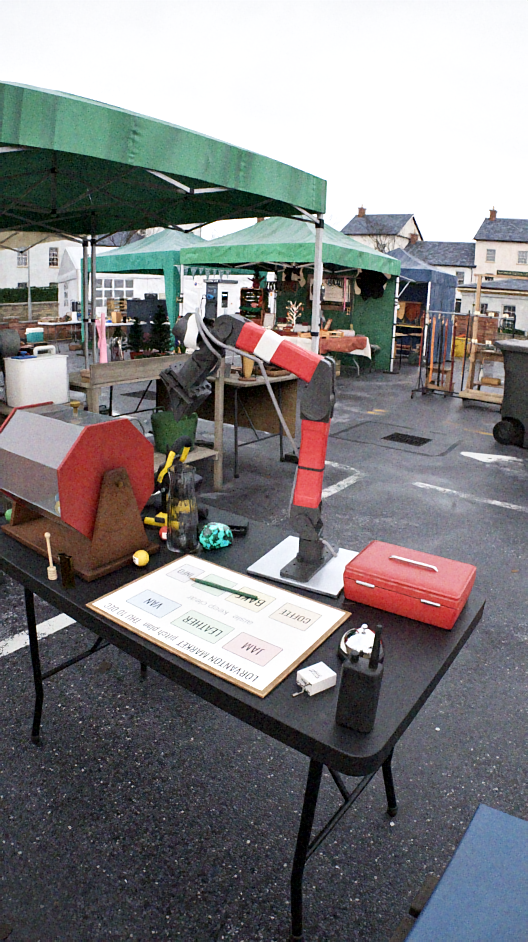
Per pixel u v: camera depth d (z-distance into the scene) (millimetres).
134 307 15232
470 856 591
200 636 1002
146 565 1275
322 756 766
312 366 1138
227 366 4201
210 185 4580
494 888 541
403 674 915
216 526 1365
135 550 1298
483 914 508
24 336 15680
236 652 959
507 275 7510
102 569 1208
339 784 1170
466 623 1069
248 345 1166
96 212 5735
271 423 4832
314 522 1234
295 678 903
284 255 8461
